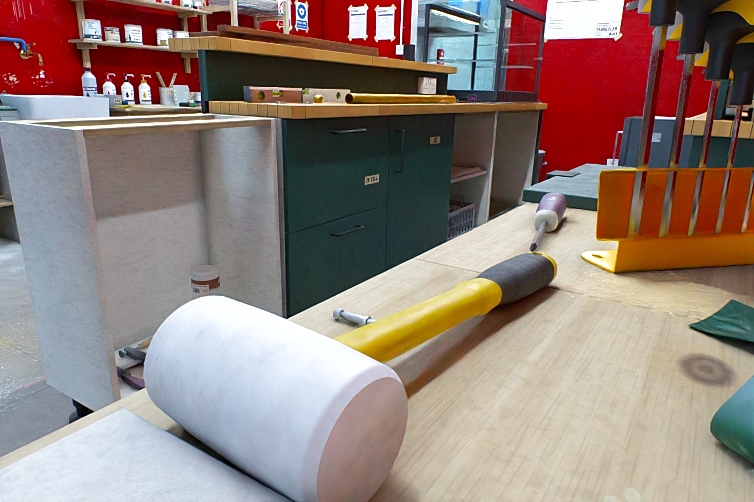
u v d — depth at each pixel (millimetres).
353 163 1940
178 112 3747
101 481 178
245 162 1684
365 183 2028
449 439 234
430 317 289
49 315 1389
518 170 3903
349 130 1827
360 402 176
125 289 1644
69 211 1205
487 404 261
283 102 1691
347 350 195
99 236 1543
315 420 167
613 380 287
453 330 342
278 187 1686
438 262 479
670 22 421
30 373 1806
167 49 4004
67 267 1274
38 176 1244
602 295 409
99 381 1325
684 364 307
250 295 1825
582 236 583
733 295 418
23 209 1326
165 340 214
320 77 2222
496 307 381
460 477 211
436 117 2418
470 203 3171
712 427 236
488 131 3106
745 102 459
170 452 193
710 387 283
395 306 377
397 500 198
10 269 2796
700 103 4032
